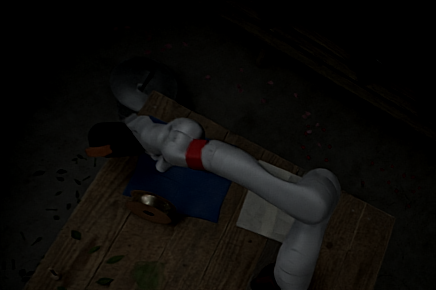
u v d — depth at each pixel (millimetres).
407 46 3262
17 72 2262
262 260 1512
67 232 1324
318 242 992
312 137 2775
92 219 1357
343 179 2775
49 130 2244
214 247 1466
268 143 2657
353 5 2442
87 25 2455
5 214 2080
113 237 1365
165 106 1533
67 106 2305
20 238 2076
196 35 2676
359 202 1706
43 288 1265
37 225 2114
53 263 1290
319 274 1571
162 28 2609
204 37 2691
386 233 1712
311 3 3050
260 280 1316
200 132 954
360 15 3179
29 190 2141
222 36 2737
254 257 1504
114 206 1390
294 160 2689
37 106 2253
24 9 2357
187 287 1403
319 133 2801
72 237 1325
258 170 892
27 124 2215
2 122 2177
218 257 1462
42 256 2088
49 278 1277
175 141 935
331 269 1592
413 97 2816
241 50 2758
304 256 989
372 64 2515
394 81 2796
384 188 2865
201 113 2556
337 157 2801
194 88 2581
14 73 2256
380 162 2907
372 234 1689
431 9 2985
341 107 2912
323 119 2838
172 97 2192
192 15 2701
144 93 2126
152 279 1372
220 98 2623
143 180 1440
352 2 2436
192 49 2642
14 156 2157
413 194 2933
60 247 1307
